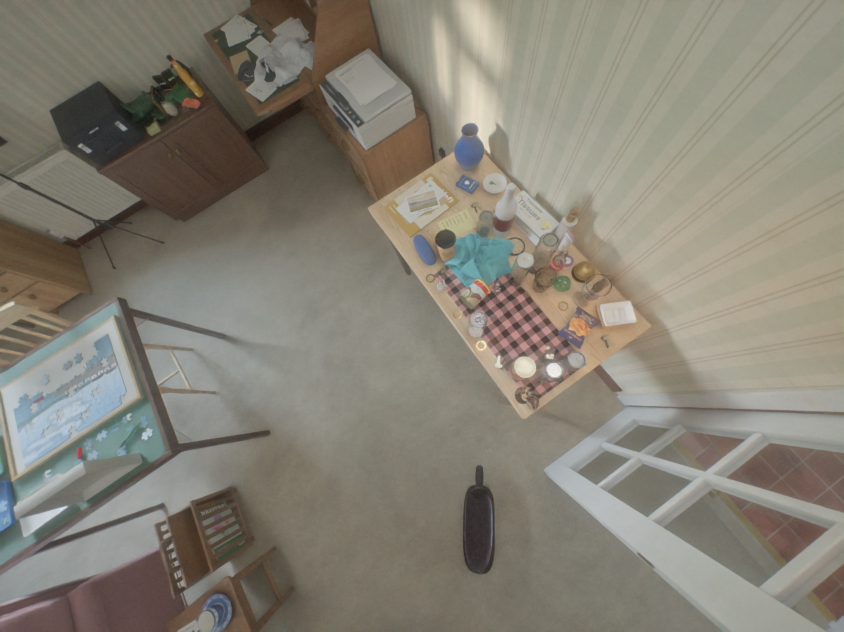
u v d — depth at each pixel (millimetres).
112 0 1664
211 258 2352
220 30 1902
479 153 1313
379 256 2196
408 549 1685
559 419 1778
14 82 1695
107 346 1402
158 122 1923
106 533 1885
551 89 936
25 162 1932
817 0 450
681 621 1478
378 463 1822
